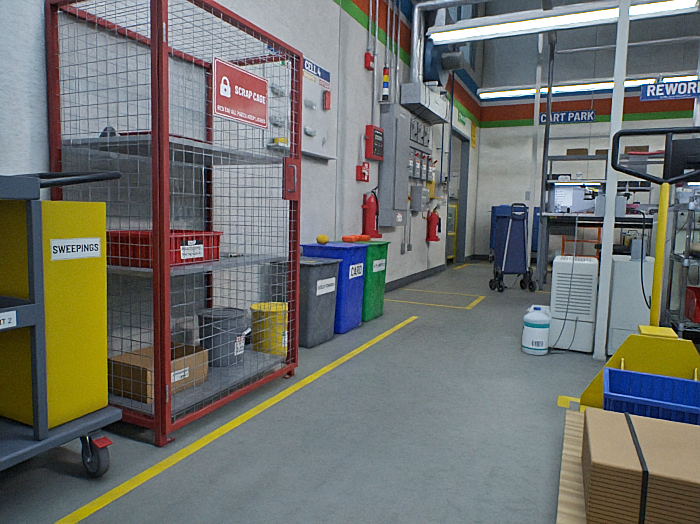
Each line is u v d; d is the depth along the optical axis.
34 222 1.319
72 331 1.483
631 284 2.930
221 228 2.826
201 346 2.358
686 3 4.337
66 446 1.736
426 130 6.119
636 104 8.219
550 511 1.425
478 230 9.475
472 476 1.605
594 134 8.516
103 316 1.577
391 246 5.384
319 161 3.816
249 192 3.042
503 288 5.431
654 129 2.005
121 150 2.040
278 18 3.208
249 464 1.645
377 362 2.803
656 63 8.060
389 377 2.552
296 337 2.504
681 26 7.882
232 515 1.368
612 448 1.217
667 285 3.417
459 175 9.544
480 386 2.452
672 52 7.957
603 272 2.916
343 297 3.396
